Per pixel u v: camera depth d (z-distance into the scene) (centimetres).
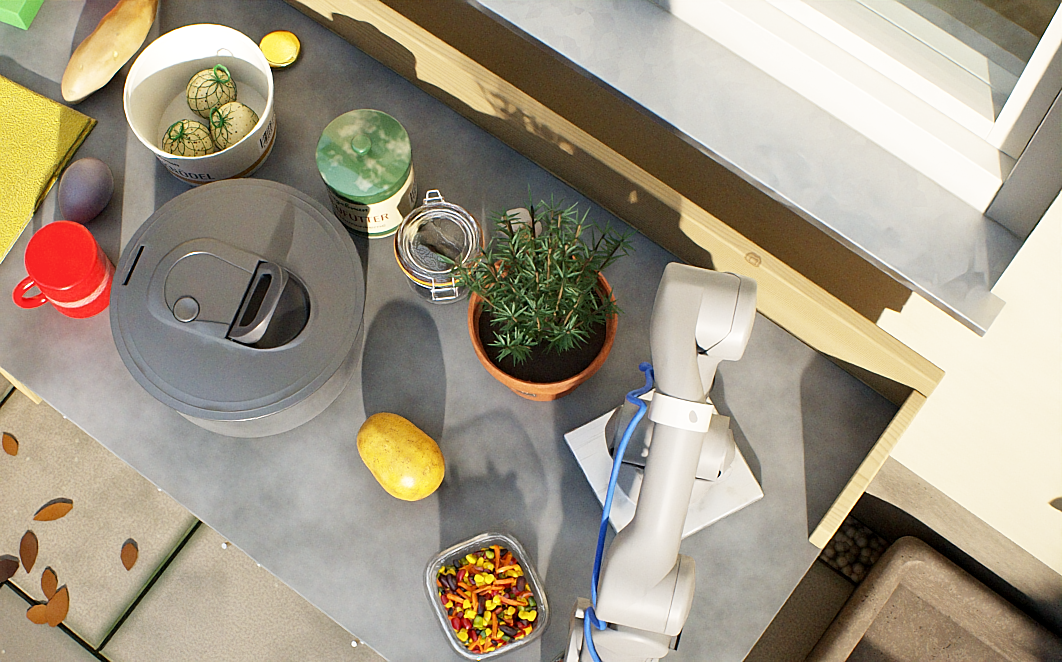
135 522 267.1
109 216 186.9
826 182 170.8
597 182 178.6
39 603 265.0
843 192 170.4
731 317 127.1
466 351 180.2
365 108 188.2
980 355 180.9
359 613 173.8
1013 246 167.8
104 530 267.1
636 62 175.5
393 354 180.7
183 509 267.1
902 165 170.8
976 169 162.5
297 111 188.7
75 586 265.1
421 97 188.1
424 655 172.3
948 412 200.3
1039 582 228.8
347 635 260.4
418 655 172.4
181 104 189.6
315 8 188.5
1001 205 165.1
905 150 168.8
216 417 166.4
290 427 176.0
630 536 129.6
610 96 187.6
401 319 181.6
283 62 189.2
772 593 171.6
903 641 245.6
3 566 266.3
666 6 176.2
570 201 183.8
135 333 168.8
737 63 174.8
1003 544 225.8
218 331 167.5
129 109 179.0
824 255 186.2
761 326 178.9
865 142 171.6
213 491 178.1
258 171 187.1
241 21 192.1
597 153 173.2
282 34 190.0
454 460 177.3
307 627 261.1
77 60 186.8
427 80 185.4
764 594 171.6
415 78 187.2
